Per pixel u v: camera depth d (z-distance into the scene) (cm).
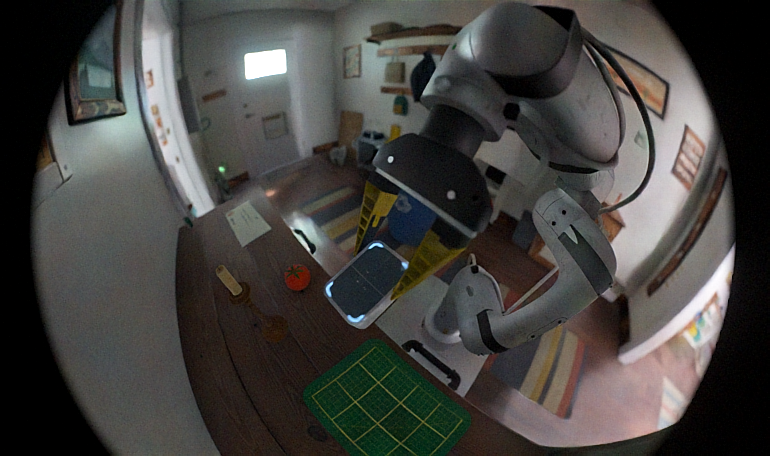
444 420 20.3
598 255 12.8
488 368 86.9
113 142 12.9
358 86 241.0
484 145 166.2
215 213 58.7
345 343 30.9
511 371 82.7
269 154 263.9
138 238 22.8
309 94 254.7
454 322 37.5
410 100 198.9
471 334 25.4
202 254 43.4
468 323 27.0
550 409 56.2
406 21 138.2
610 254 12.2
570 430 38.6
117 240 14.5
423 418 20.9
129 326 10.9
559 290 16.3
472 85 10.3
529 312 18.8
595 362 67.2
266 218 56.6
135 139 24.1
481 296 28.6
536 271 140.1
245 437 14.7
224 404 18.0
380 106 234.4
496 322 23.0
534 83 6.9
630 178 67.3
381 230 176.0
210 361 23.3
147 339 14.0
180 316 28.1
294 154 296.6
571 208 18.4
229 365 24.0
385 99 222.5
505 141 148.3
